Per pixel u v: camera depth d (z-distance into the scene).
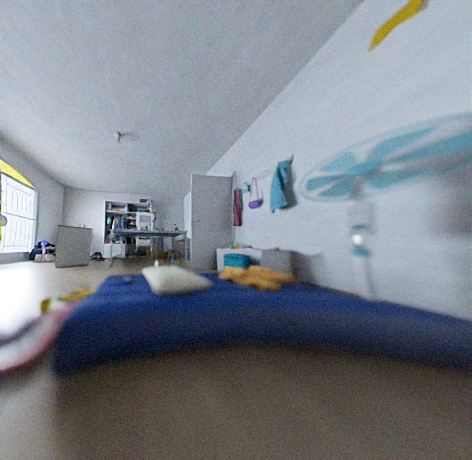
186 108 1.854
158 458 0.296
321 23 1.451
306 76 1.615
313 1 1.355
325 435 0.366
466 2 1.098
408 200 1.055
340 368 0.538
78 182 3.910
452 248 0.973
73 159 2.910
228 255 1.631
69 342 0.404
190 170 3.195
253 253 1.516
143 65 1.508
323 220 1.318
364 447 0.369
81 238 2.580
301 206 1.455
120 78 1.600
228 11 1.303
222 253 2.046
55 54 1.522
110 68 1.542
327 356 0.577
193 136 2.259
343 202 1.238
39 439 0.330
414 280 1.037
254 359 0.503
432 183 1.018
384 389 0.505
